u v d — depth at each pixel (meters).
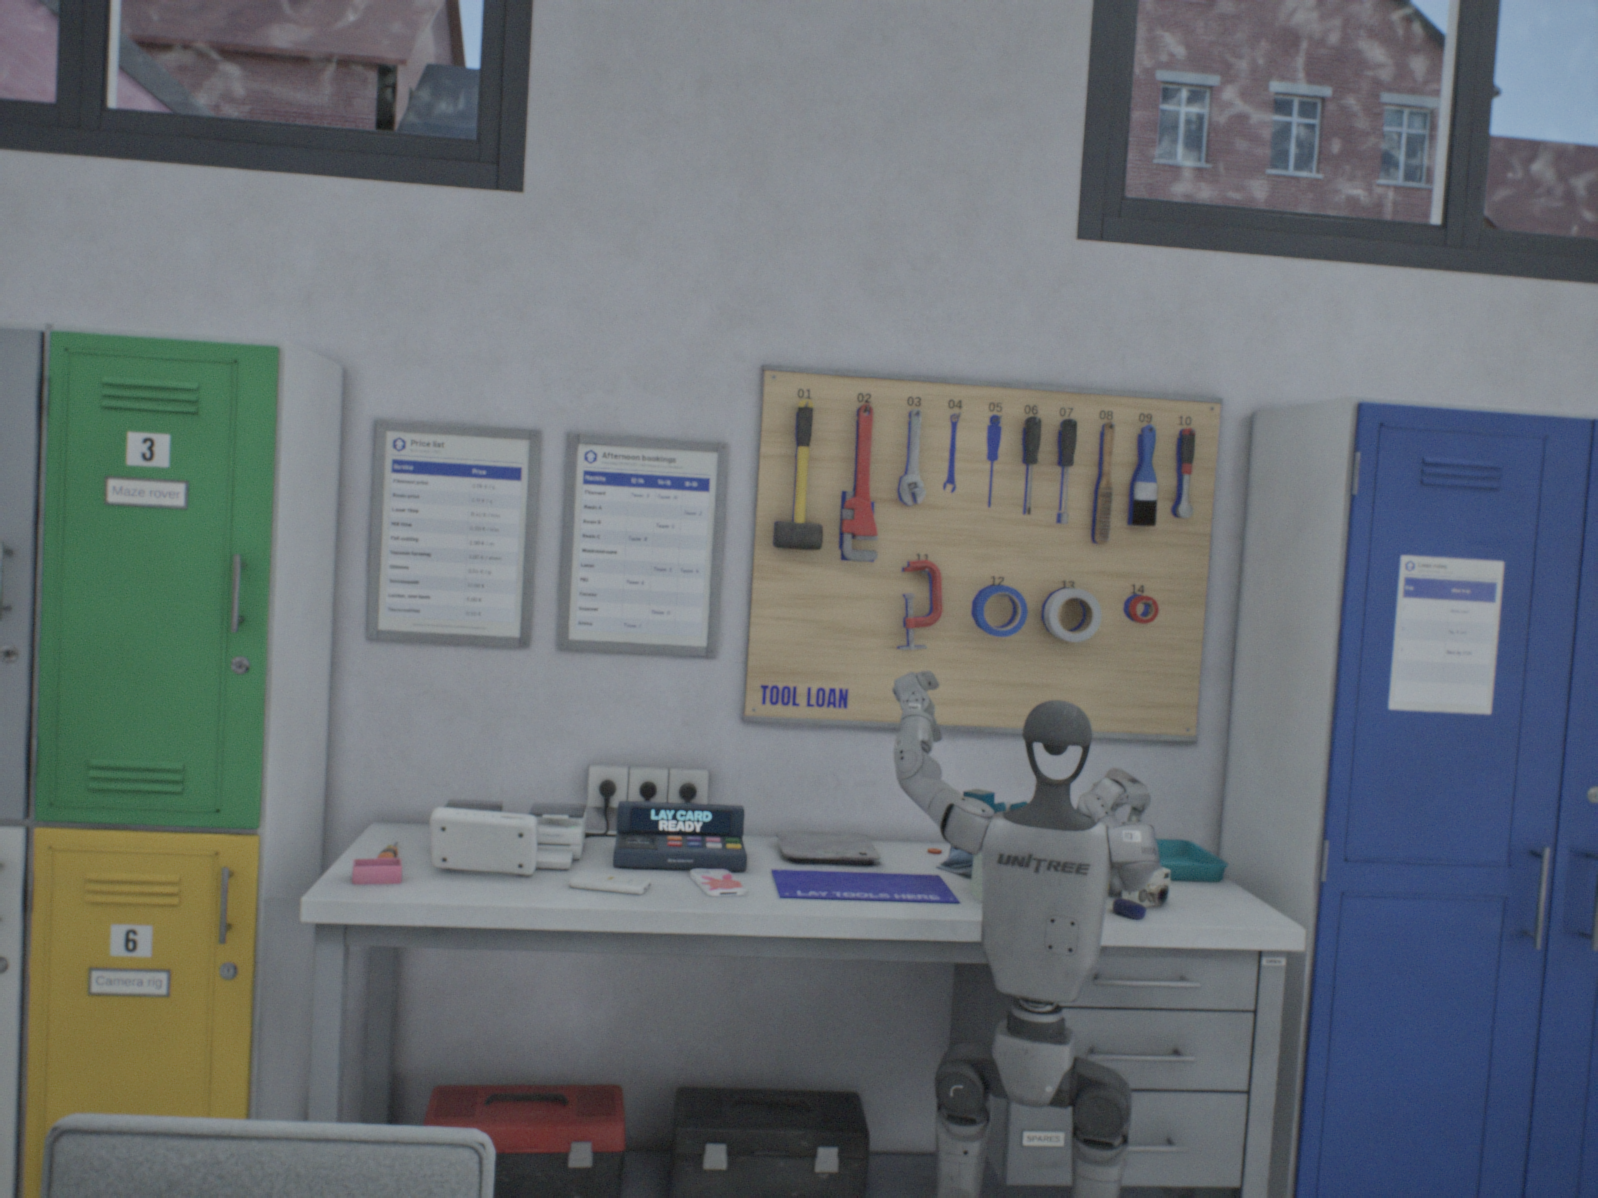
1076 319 3.069
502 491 2.956
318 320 2.902
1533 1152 2.772
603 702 3.010
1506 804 2.727
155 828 2.481
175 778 2.456
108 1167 1.326
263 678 2.468
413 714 2.969
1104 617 3.096
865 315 3.020
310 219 2.889
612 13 2.928
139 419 2.419
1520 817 2.731
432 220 2.915
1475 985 2.742
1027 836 2.255
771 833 3.065
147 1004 2.478
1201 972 2.575
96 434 2.413
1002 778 3.112
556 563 2.982
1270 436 3.017
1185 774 3.156
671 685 3.023
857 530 2.972
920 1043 3.128
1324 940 2.703
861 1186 2.806
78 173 2.836
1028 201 3.043
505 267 2.936
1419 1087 2.742
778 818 3.064
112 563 2.429
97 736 2.443
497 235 2.930
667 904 2.473
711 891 2.543
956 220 3.029
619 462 2.978
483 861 2.569
